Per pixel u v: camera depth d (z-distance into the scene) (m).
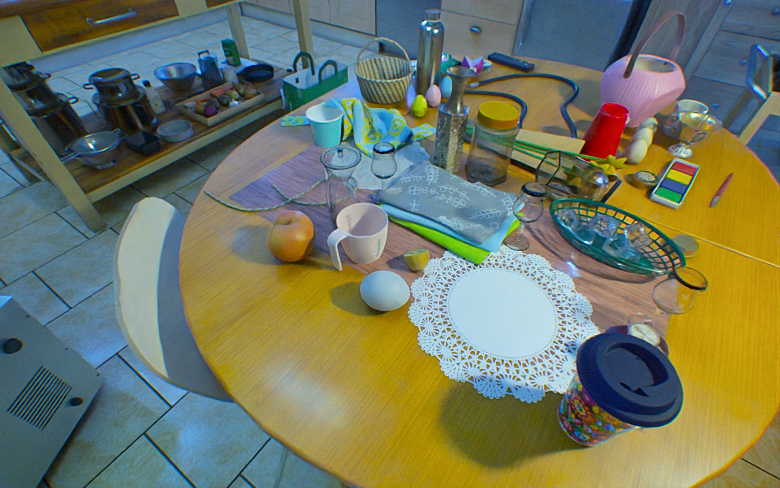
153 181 2.060
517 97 1.158
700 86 2.329
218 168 0.885
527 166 0.906
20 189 2.000
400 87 1.077
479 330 0.592
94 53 3.165
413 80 1.233
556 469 0.464
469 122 1.015
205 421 1.207
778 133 2.250
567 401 0.466
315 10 3.447
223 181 0.851
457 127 0.794
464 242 0.712
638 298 0.642
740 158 0.942
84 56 3.120
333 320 0.605
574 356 0.565
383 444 0.481
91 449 1.147
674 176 0.864
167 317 0.684
